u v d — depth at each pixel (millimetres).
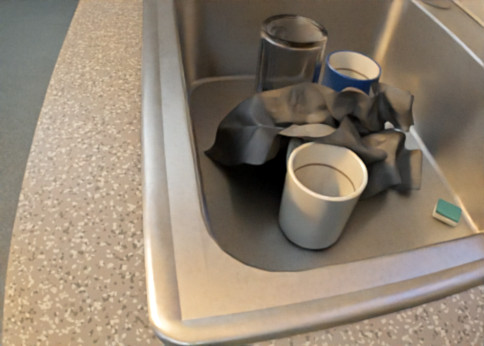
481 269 226
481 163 449
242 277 218
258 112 504
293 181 376
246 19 579
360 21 616
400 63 606
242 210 465
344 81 510
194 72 618
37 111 1681
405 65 593
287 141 459
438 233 459
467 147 473
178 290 210
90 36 397
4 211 1293
